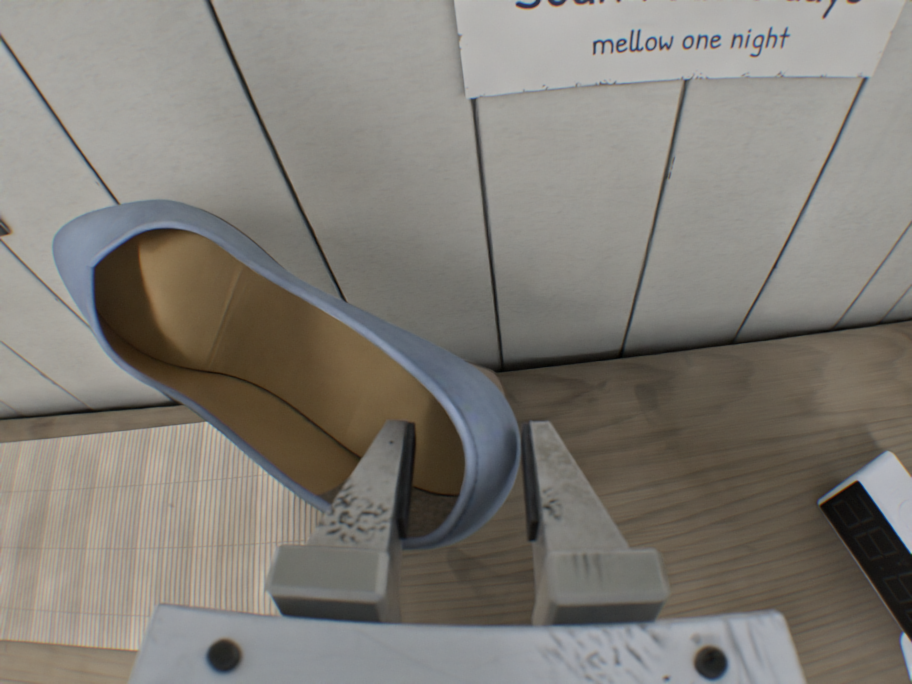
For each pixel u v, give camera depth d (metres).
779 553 0.408
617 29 0.252
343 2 0.235
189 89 0.264
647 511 0.440
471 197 0.351
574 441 0.479
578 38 0.256
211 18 0.233
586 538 0.116
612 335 0.510
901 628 0.354
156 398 0.554
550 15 0.245
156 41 0.237
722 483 0.444
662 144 0.322
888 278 0.459
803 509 0.423
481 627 0.095
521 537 0.441
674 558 0.418
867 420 0.454
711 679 0.084
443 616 0.413
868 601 0.375
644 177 0.345
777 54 0.263
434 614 0.415
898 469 0.358
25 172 0.288
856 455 0.440
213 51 0.247
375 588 0.101
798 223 0.391
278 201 0.340
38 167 0.287
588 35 0.255
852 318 0.518
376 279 0.415
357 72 0.269
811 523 0.416
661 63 0.270
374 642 0.091
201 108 0.275
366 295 0.431
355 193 0.340
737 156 0.332
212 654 0.085
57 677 0.396
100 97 0.257
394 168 0.326
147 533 0.465
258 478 0.486
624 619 0.105
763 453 0.453
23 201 0.307
